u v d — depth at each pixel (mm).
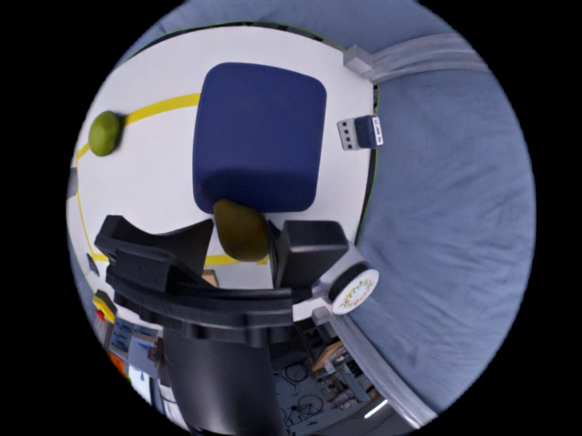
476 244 79
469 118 56
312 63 136
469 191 88
